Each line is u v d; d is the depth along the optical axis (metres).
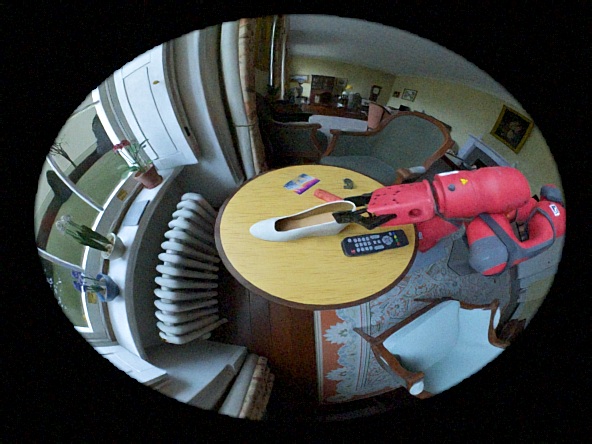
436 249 0.509
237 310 0.685
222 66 0.190
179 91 0.213
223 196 0.993
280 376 0.350
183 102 0.280
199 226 0.667
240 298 0.737
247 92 0.371
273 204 0.441
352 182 0.514
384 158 0.961
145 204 0.407
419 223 0.498
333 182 0.508
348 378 0.312
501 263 0.064
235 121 0.541
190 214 0.539
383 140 0.850
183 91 0.222
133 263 0.311
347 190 0.487
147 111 0.202
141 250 0.464
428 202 0.153
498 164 1.130
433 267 0.863
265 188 0.480
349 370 0.379
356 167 0.830
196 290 0.579
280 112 1.147
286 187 0.484
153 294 0.445
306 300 0.286
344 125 2.643
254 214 0.418
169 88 0.153
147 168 0.435
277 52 0.531
